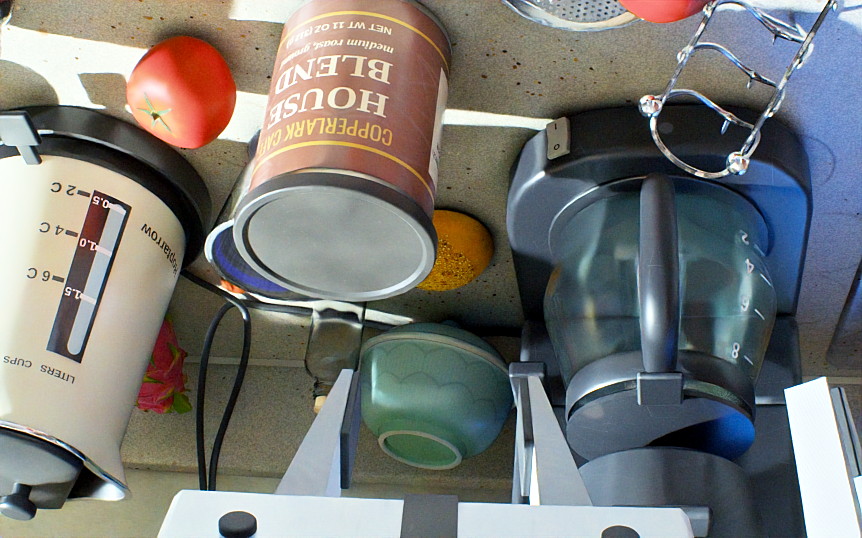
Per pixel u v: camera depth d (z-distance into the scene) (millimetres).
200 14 683
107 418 726
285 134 607
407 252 618
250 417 1004
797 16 638
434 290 846
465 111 734
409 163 606
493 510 193
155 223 777
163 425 1007
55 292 716
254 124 764
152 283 772
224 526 183
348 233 608
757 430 764
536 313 841
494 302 916
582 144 698
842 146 725
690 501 598
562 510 193
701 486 606
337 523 188
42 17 695
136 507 991
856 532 367
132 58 720
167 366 938
